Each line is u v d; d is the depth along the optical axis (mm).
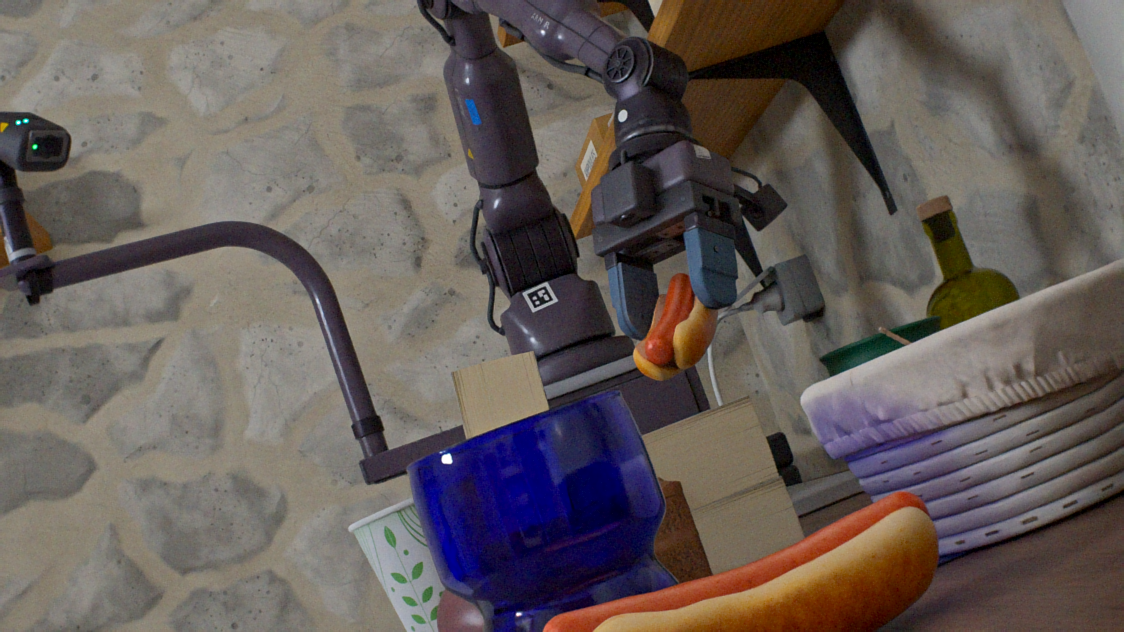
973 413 502
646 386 1368
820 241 1756
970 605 412
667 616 393
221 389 2141
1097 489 504
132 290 2155
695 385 1376
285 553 2107
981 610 395
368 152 2223
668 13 1322
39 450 2101
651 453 774
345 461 2139
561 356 1381
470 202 2223
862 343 964
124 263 1378
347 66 2245
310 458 2135
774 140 1797
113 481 2103
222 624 2081
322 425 2145
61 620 2059
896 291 1567
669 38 1358
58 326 2136
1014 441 503
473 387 786
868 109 1476
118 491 2101
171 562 2090
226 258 2176
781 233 1893
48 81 2201
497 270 1428
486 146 1359
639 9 2090
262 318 2165
